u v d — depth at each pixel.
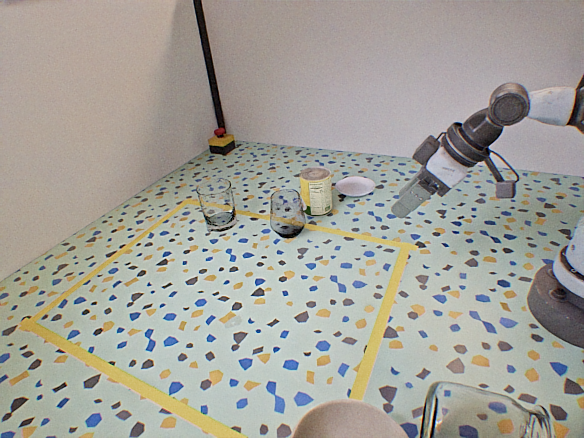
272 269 0.747
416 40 0.943
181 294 0.711
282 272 0.736
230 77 1.270
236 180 1.114
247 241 0.839
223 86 1.304
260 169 1.163
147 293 0.724
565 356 0.514
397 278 0.687
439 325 0.586
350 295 0.663
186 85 1.205
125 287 0.746
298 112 1.219
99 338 0.636
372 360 0.545
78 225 0.952
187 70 1.196
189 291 0.716
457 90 0.960
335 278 0.705
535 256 0.696
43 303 0.729
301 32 1.072
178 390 0.536
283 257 0.776
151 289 0.733
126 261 0.821
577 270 0.509
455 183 0.512
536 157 0.954
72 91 0.873
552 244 0.720
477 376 0.505
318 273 0.722
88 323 0.670
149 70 1.062
